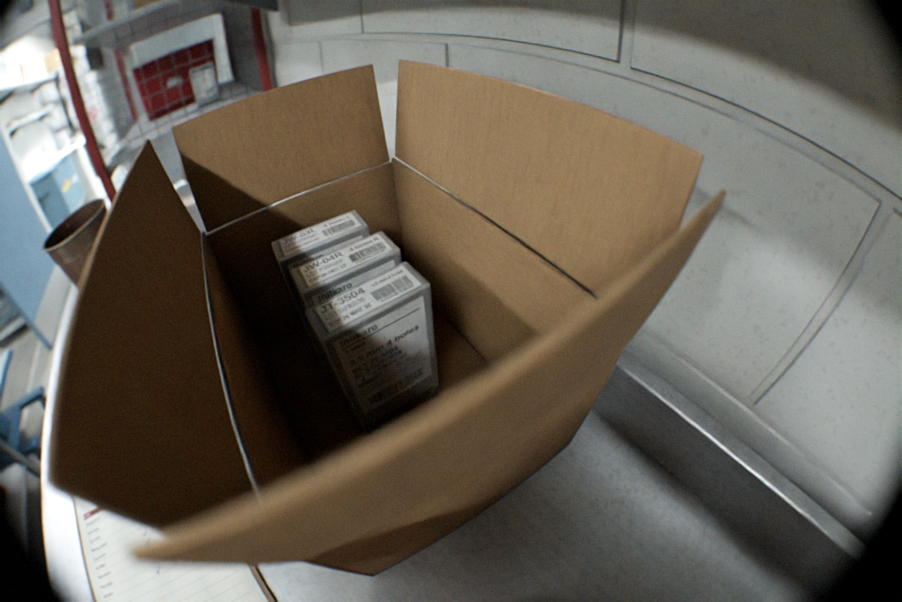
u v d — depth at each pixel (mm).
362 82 337
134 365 96
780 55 118
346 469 51
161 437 89
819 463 157
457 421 64
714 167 189
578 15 216
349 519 81
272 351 402
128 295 114
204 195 291
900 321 93
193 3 749
